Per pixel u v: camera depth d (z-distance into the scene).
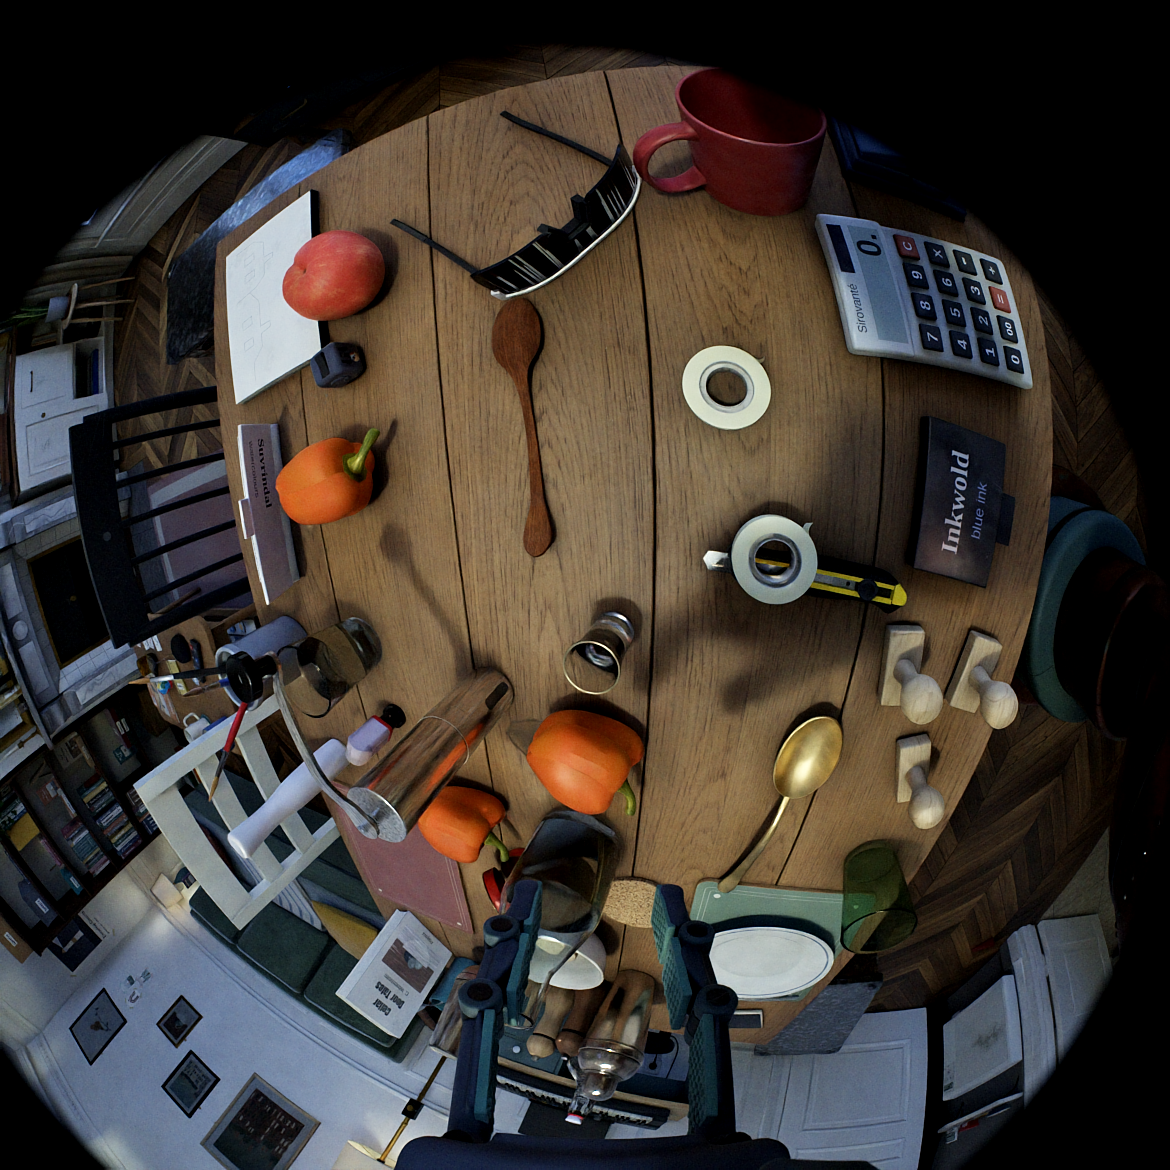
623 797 0.431
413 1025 1.766
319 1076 1.600
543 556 0.345
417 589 0.404
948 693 0.254
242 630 1.527
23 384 0.822
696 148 0.110
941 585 0.232
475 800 0.472
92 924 1.863
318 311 0.242
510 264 0.195
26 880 1.289
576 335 0.252
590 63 0.301
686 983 0.140
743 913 0.445
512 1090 1.480
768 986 0.479
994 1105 0.449
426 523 0.367
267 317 0.296
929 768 0.293
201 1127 1.101
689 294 0.210
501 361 0.265
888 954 1.338
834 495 0.242
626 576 0.328
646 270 0.210
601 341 0.249
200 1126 1.104
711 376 0.235
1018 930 0.998
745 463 0.257
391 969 0.676
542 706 0.414
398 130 0.165
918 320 0.143
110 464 0.429
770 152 0.084
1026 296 0.081
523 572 0.358
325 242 0.196
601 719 0.370
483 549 0.360
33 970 1.236
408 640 0.437
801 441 0.235
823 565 0.254
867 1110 1.071
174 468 0.536
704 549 0.297
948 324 0.133
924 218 0.095
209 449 1.384
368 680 0.487
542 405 0.286
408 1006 0.667
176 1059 1.436
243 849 0.412
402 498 0.363
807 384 0.214
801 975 0.446
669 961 0.159
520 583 0.363
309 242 0.197
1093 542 0.210
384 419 0.331
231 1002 1.902
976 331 0.123
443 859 0.600
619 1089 1.553
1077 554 0.232
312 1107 1.425
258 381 0.336
